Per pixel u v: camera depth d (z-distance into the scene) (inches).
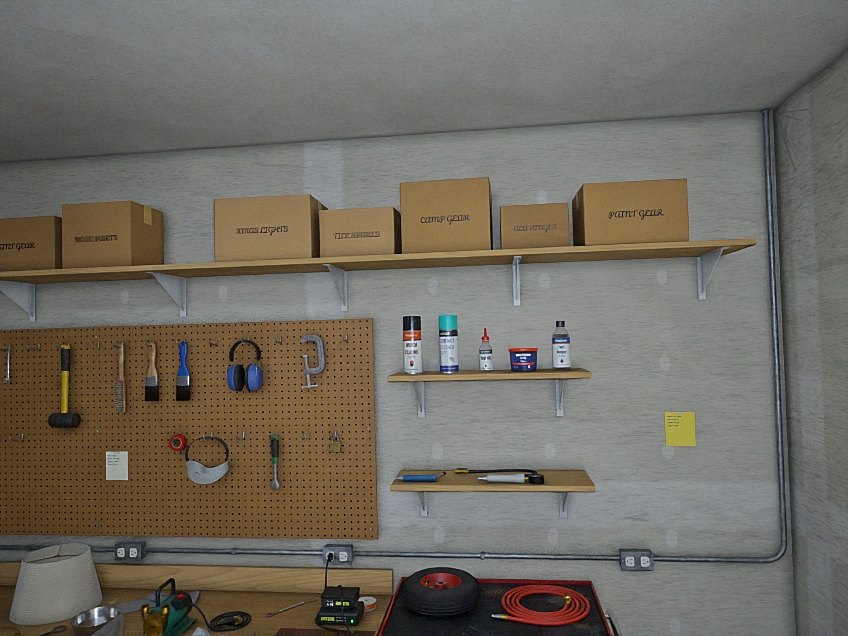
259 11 55.22
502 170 88.39
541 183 87.65
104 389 94.09
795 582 81.65
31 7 53.56
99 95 72.82
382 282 90.16
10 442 95.83
